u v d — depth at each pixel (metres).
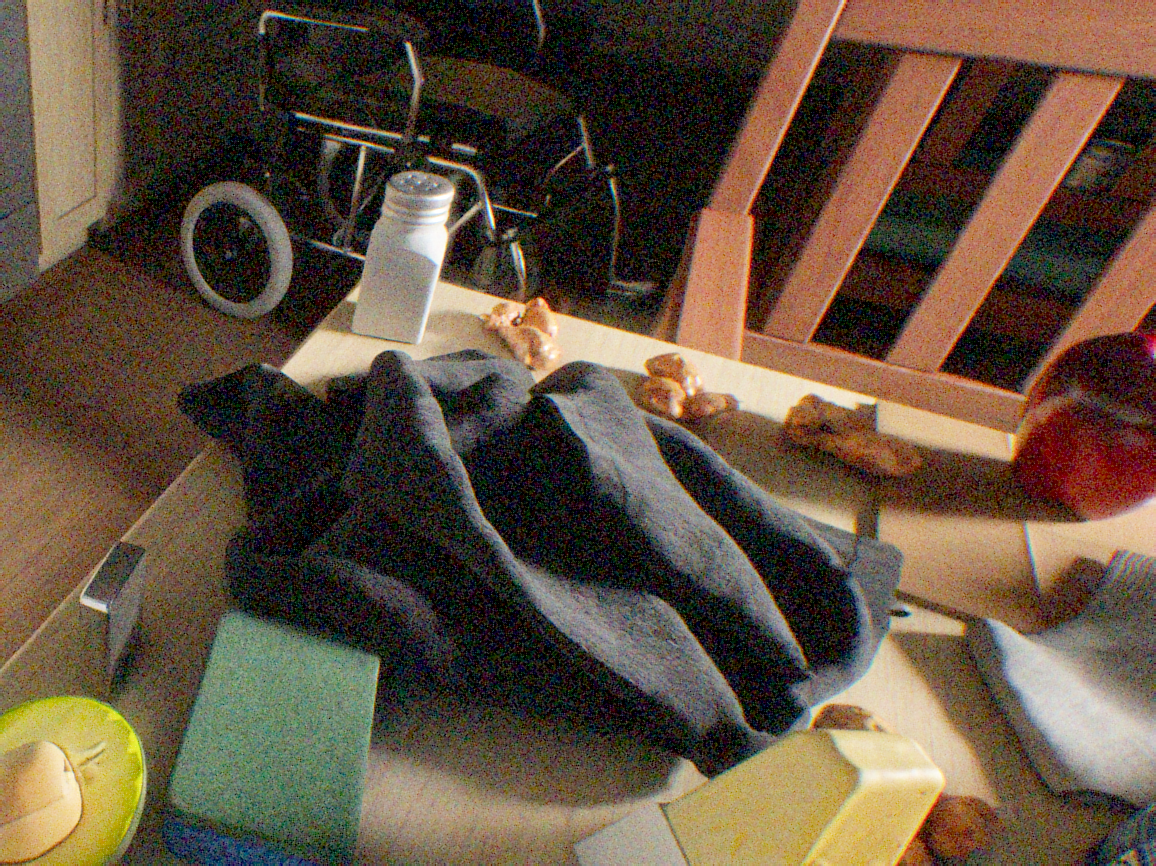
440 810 0.330
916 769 0.209
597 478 0.356
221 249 1.996
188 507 0.455
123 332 2.007
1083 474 0.428
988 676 0.370
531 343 0.544
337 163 2.290
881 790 0.207
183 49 2.269
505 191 2.629
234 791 0.300
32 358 1.922
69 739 0.307
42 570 1.445
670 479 0.383
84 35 1.917
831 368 0.911
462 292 0.630
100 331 2.009
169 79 2.264
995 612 0.401
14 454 1.671
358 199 1.751
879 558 0.415
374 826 0.325
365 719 0.322
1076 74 0.739
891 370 0.888
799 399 0.533
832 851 0.217
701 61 3.576
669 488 0.368
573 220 1.824
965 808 0.311
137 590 0.359
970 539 0.437
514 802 0.333
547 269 2.256
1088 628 0.388
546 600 0.334
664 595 0.349
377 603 0.343
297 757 0.310
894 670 0.381
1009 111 3.185
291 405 0.463
